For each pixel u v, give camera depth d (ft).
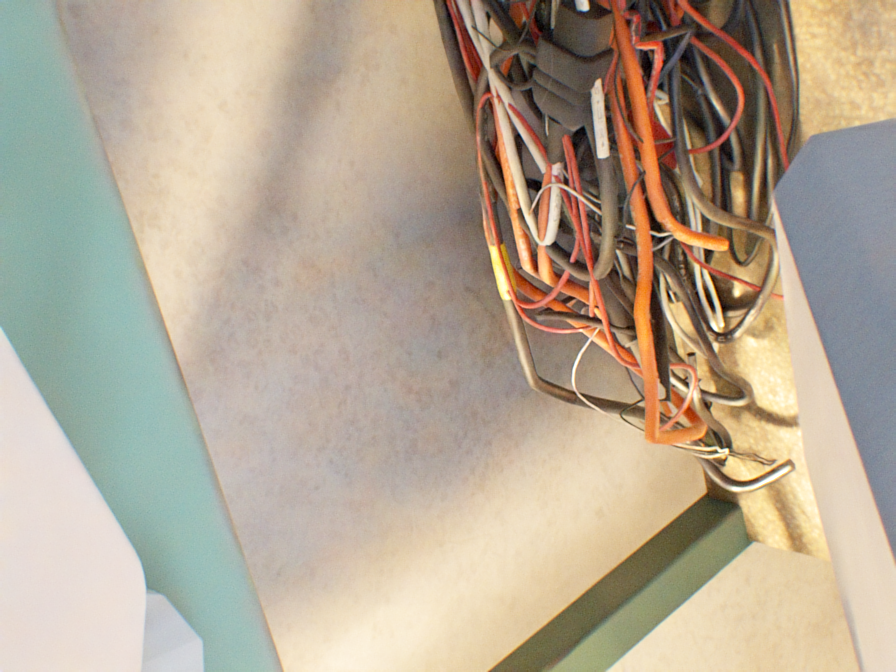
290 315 2.560
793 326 0.214
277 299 2.538
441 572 2.867
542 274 2.526
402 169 2.687
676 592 3.054
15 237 0.429
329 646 2.702
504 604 2.992
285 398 2.573
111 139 2.296
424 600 2.845
